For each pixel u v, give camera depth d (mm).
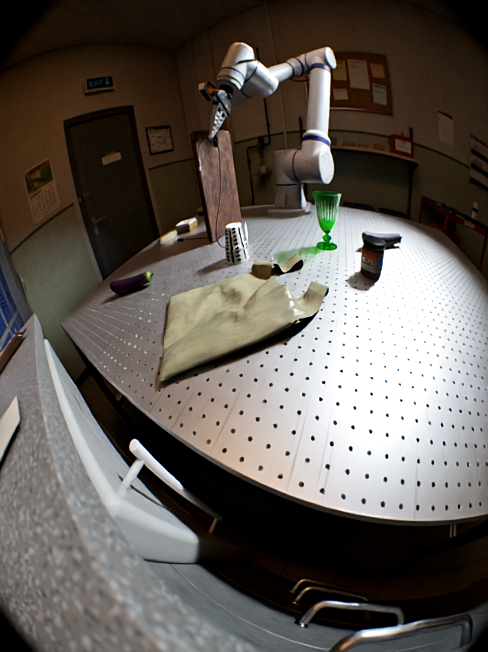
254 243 701
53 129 609
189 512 436
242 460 223
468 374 190
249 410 258
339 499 161
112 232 1594
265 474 198
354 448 194
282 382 280
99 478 110
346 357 287
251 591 198
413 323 303
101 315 560
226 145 709
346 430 212
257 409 257
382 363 263
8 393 93
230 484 839
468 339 233
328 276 462
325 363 288
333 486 172
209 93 461
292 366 296
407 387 223
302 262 504
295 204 988
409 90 734
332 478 179
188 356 312
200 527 310
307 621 115
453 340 246
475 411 147
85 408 316
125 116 1255
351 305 371
